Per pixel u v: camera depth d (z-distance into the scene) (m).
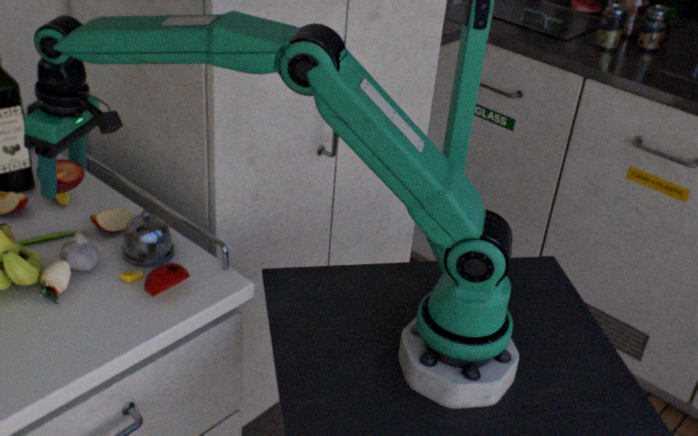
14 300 1.235
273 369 1.865
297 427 1.101
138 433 1.271
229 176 1.481
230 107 1.410
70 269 1.309
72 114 1.116
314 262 1.810
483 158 2.533
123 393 1.205
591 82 2.197
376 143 1.014
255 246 1.625
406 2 1.669
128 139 1.605
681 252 2.199
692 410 2.429
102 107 1.628
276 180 1.588
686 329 2.273
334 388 1.168
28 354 1.142
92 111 1.103
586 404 1.184
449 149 1.271
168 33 1.008
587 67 2.178
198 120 1.420
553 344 1.290
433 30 1.785
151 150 1.562
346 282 1.381
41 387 1.092
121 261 1.337
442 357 1.161
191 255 1.366
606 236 2.336
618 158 2.223
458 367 1.159
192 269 1.334
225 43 0.993
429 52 1.809
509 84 2.372
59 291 1.241
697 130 2.052
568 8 2.555
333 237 1.826
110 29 1.029
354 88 0.997
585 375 1.236
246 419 1.867
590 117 2.235
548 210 2.438
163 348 1.255
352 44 1.592
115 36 1.025
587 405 1.183
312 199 1.705
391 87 1.754
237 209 1.536
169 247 1.348
